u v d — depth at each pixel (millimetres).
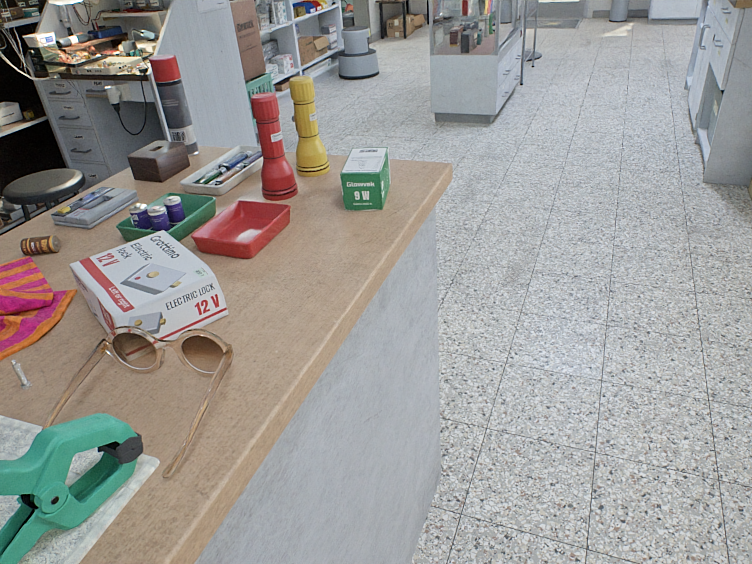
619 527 1385
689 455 1547
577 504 1445
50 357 661
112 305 633
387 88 5041
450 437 1658
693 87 3699
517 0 4727
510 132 3842
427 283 1146
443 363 1931
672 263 2351
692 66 4292
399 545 1223
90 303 704
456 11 7819
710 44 3246
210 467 510
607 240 2545
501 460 1576
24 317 702
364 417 902
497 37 3691
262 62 3569
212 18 2767
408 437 1171
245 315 705
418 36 7049
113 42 3060
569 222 2712
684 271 2296
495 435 1652
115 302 638
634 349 1923
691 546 1332
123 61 2695
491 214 2839
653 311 2090
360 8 6656
